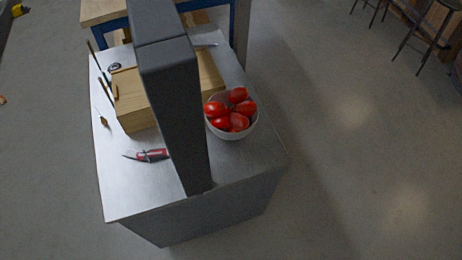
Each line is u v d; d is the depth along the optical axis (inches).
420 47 92.23
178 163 22.13
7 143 65.69
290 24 94.03
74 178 61.32
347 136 69.43
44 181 60.40
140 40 14.22
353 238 55.36
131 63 40.54
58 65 82.10
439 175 63.35
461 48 76.26
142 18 15.34
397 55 83.71
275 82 78.60
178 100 15.69
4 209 55.51
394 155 66.57
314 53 86.05
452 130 71.44
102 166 31.32
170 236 43.88
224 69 39.98
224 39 43.66
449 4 59.61
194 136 19.59
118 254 52.61
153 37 14.34
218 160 32.21
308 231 56.41
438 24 82.86
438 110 75.45
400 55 88.45
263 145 33.39
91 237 54.11
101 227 55.48
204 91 32.50
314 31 92.47
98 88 37.83
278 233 56.21
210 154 32.60
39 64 82.67
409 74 83.37
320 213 58.56
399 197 60.31
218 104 29.97
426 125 72.11
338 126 71.03
